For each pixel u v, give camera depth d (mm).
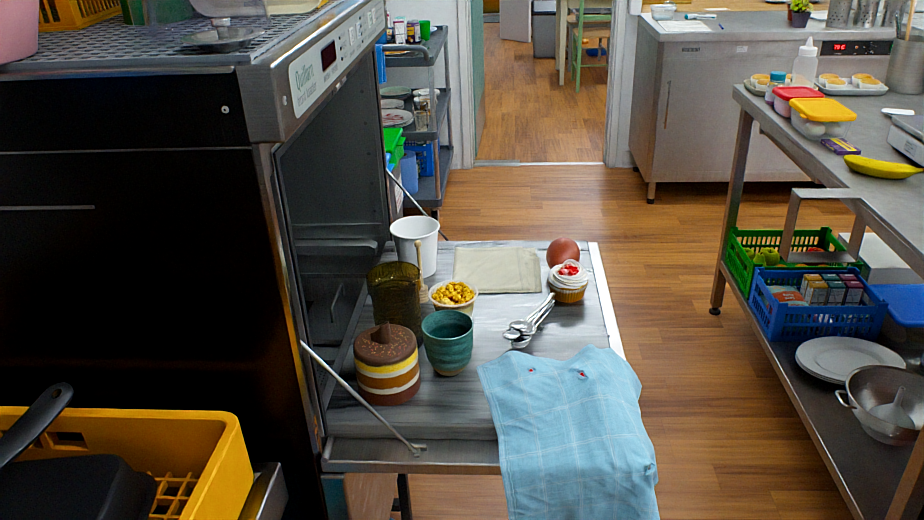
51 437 772
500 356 891
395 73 3850
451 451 841
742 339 2477
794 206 1459
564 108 5162
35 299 733
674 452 1994
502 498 1866
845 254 1524
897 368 1746
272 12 812
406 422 852
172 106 616
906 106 1985
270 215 666
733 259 2407
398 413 867
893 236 1296
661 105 3276
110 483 692
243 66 596
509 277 1155
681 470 1931
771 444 2006
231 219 670
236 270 699
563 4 5432
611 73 3811
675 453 1990
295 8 819
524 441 827
